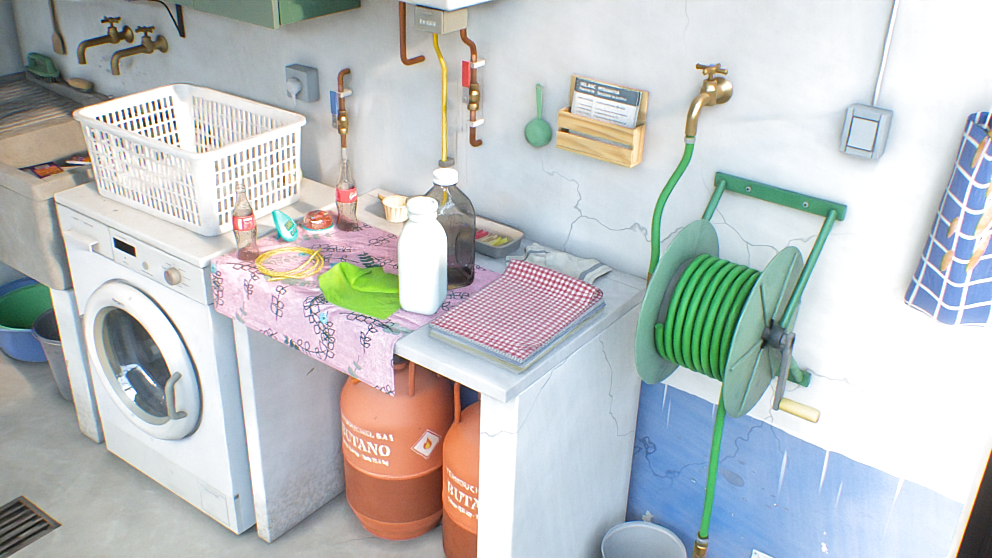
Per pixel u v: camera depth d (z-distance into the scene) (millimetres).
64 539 2643
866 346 1953
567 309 2005
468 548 2405
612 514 2445
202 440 2576
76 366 2896
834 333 1985
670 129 2039
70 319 2805
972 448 1898
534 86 2163
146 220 2433
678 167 1913
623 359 2203
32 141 3080
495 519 2026
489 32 2226
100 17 3127
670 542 2380
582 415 2116
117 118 3137
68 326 2829
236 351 2437
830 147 1847
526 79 2213
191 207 2503
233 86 2851
